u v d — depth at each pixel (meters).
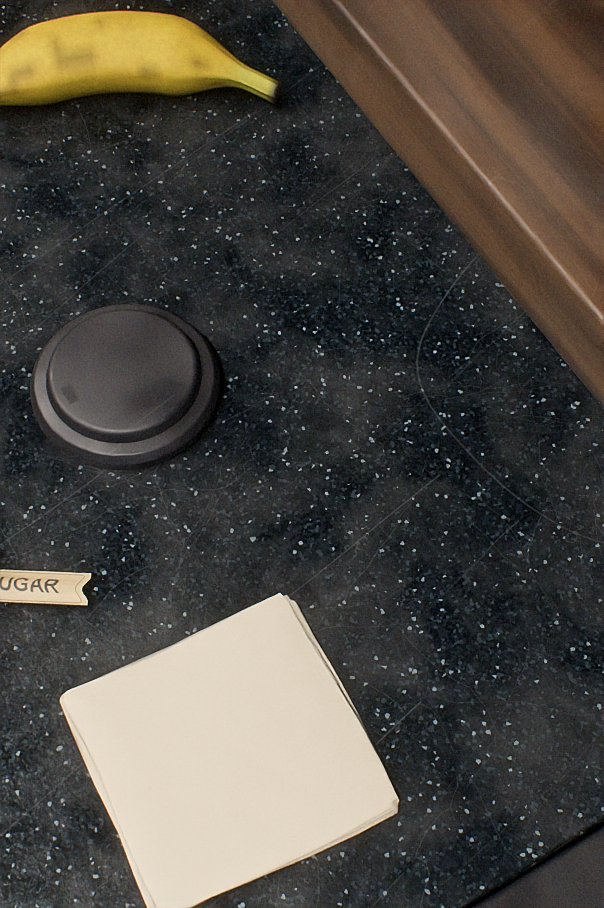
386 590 0.755
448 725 0.723
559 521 0.772
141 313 0.808
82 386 0.787
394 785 0.710
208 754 0.711
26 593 0.749
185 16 0.930
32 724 0.724
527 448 0.791
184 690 0.725
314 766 0.708
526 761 0.715
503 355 0.817
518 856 0.694
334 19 0.438
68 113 0.895
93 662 0.738
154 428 0.778
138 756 0.710
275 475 0.785
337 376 0.812
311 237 0.853
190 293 0.837
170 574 0.760
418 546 0.766
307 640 0.737
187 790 0.703
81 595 0.750
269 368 0.814
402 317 0.829
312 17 0.451
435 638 0.743
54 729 0.723
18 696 0.731
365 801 0.700
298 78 0.907
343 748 0.712
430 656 0.739
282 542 0.767
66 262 0.847
